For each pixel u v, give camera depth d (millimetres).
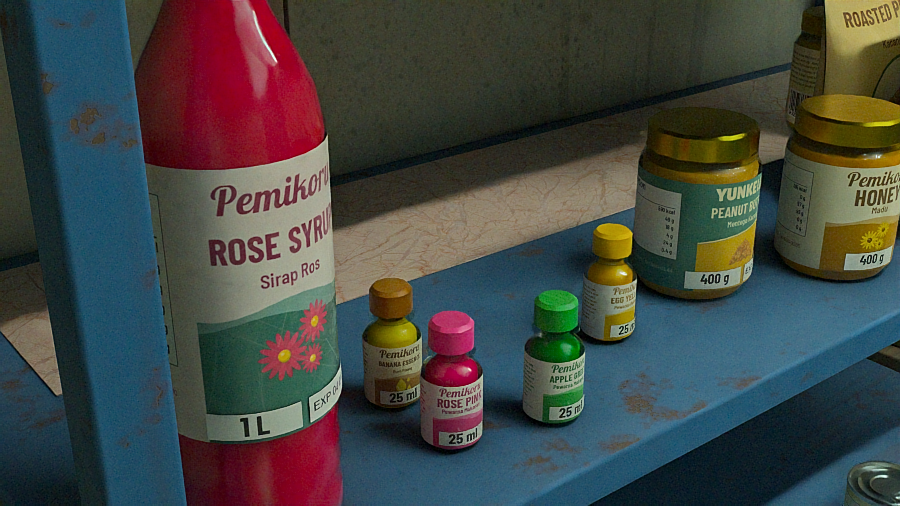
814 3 1303
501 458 550
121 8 321
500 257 779
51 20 310
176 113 397
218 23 398
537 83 1064
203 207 407
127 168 338
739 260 702
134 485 377
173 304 429
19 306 709
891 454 1197
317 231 436
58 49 314
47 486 531
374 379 583
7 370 635
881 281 738
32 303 713
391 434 571
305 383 452
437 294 724
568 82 1090
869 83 821
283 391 446
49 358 646
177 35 399
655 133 688
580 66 1093
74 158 327
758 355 646
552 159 973
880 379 1345
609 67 1119
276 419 448
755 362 638
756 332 672
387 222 838
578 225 833
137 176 341
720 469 1174
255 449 452
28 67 315
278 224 418
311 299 442
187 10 399
